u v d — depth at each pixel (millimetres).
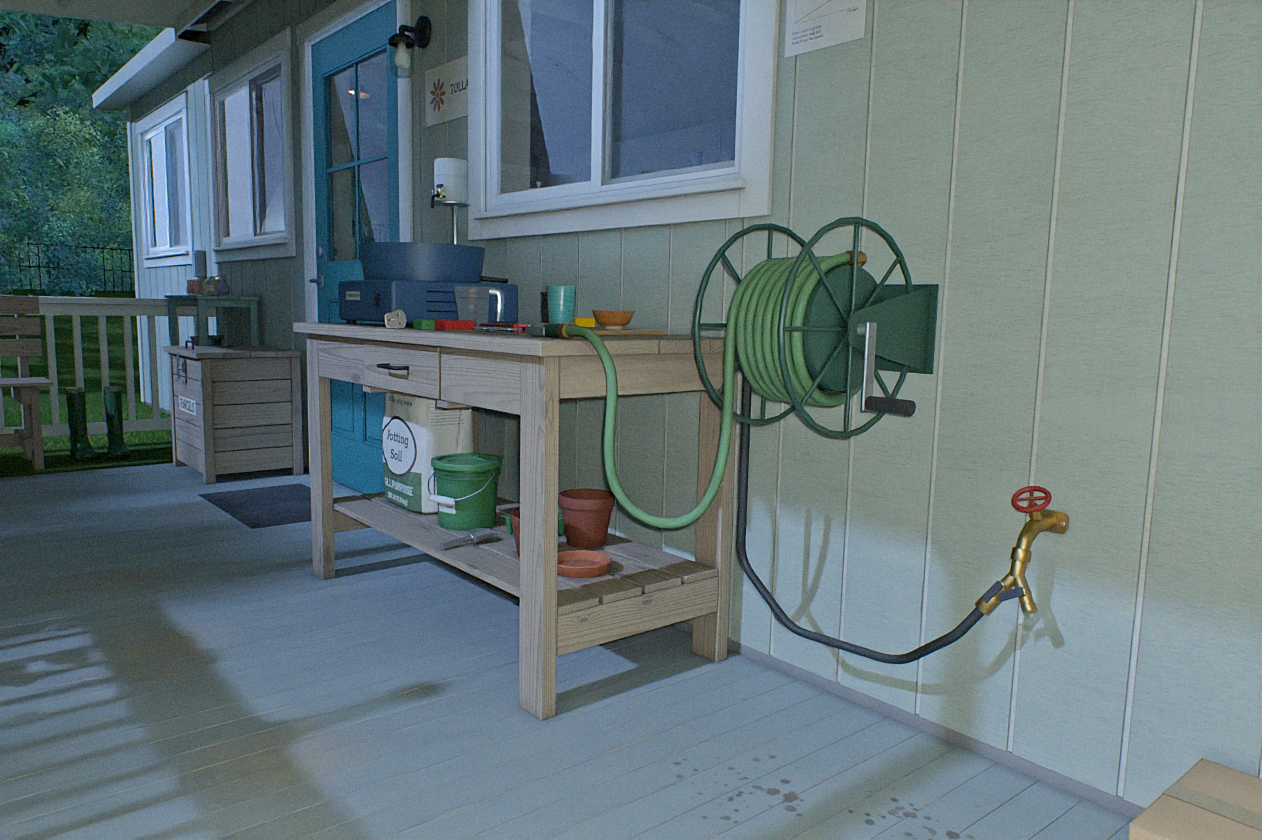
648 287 2456
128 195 14742
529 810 1558
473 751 1759
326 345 2662
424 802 1576
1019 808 1598
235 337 5327
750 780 1673
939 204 1773
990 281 1703
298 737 1800
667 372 2008
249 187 4996
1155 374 1494
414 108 3418
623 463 2593
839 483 2007
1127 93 1497
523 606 1916
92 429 5090
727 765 1726
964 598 1790
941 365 1799
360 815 1532
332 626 2418
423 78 3348
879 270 1889
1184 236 1447
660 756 1756
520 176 3155
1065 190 1585
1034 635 1684
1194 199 1432
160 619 2442
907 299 1749
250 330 4906
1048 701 1672
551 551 1858
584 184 2658
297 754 1730
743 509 1916
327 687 2035
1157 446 1503
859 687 2003
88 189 12850
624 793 1620
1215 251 1415
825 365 1641
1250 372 1390
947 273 1776
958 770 1727
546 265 2820
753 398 2188
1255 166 1366
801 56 2006
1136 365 1515
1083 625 1613
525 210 2824
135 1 4973
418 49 3362
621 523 2619
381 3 3580
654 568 2187
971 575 1775
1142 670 1541
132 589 2686
